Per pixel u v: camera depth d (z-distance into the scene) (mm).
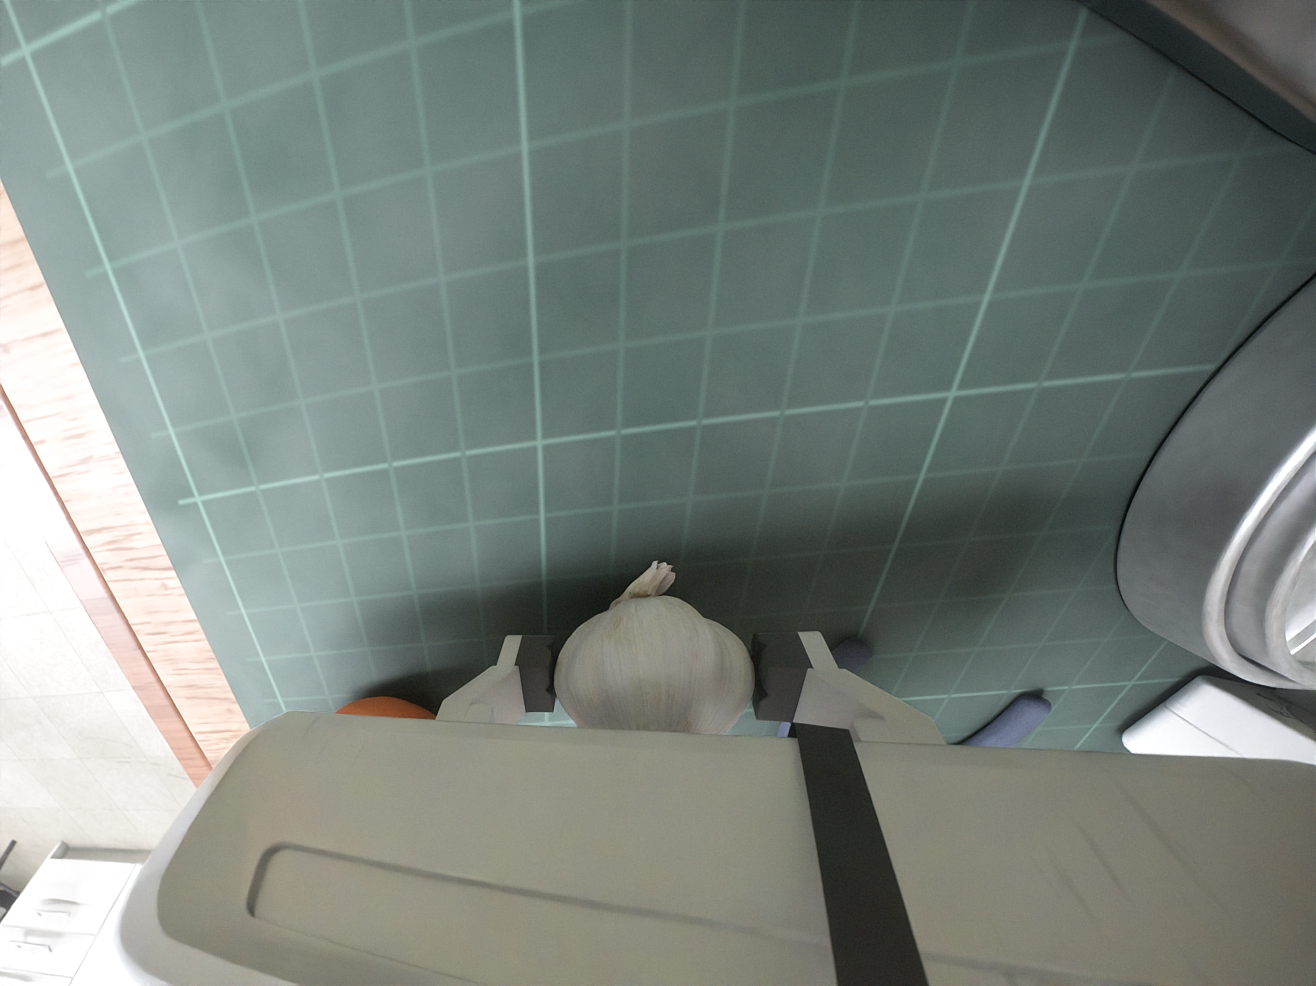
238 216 103
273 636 173
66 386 132
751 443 118
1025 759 69
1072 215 84
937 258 91
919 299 96
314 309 113
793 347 105
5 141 97
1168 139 75
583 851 79
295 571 156
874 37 75
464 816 91
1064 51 72
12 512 361
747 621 147
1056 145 79
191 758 225
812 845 69
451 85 87
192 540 154
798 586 139
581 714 126
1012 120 78
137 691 203
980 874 60
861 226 91
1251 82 66
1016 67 74
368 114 90
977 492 117
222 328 117
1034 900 56
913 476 117
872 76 78
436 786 99
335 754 114
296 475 138
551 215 97
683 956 65
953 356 101
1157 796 59
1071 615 132
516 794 92
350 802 101
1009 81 75
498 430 124
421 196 98
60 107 93
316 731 122
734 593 143
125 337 120
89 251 109
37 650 1463
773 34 77
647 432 120
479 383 118
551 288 105
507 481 132
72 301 116
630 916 72
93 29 86
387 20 82
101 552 164
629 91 84
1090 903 53
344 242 104
